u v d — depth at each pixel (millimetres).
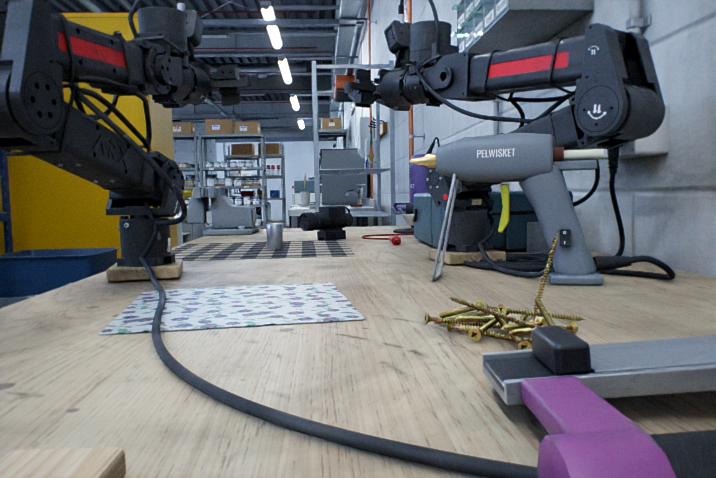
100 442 245
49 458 204
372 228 1704
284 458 227
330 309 512
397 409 276
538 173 632
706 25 701
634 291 579
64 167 616
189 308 529
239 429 256
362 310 511
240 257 958
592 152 625
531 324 383
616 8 911
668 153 784
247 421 265
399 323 458
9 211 2633
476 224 822
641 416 262
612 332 416
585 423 196
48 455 206
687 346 281
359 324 457
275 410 258
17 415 278
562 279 622
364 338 412
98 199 2917
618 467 142
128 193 722
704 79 707
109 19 2857
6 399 300
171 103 919
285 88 23201
